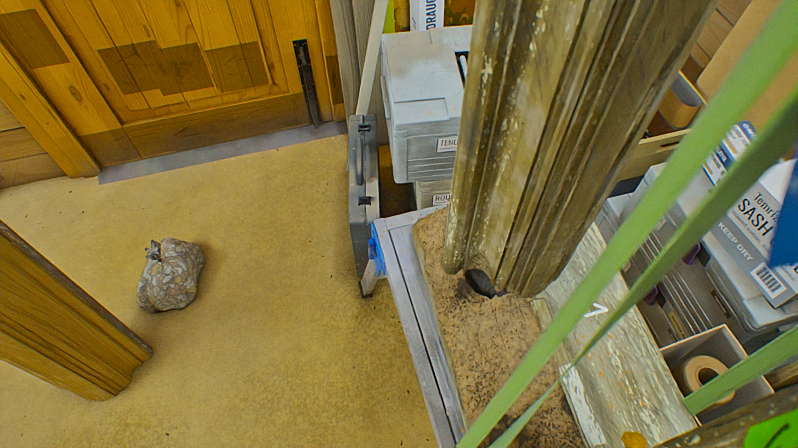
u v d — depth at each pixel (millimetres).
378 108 1652
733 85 156
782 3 139
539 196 586
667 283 1212
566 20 420
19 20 1262
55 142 1558
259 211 1636
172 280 1403
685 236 198
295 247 1566
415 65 1173
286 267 1530
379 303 1469
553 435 702
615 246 234
